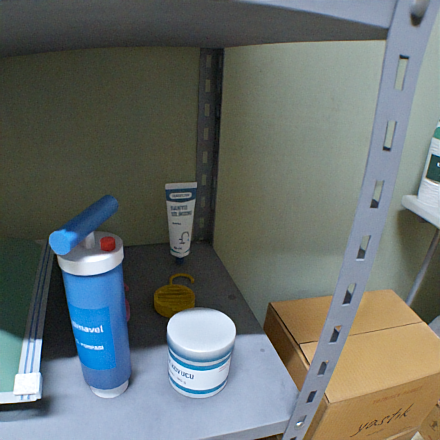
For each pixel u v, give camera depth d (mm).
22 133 615
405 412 660
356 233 280
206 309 469
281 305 778
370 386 582
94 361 407
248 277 929
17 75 550
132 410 439
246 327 575
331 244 926
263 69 636
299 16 190
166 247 793
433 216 745
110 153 680
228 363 447
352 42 621
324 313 755
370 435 681
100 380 426
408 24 186
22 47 388
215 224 821
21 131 613
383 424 664
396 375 599
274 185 794
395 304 784
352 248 288
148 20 250
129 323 579
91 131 646
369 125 745
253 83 650
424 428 1001
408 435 742
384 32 197
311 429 619
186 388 449
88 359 408
